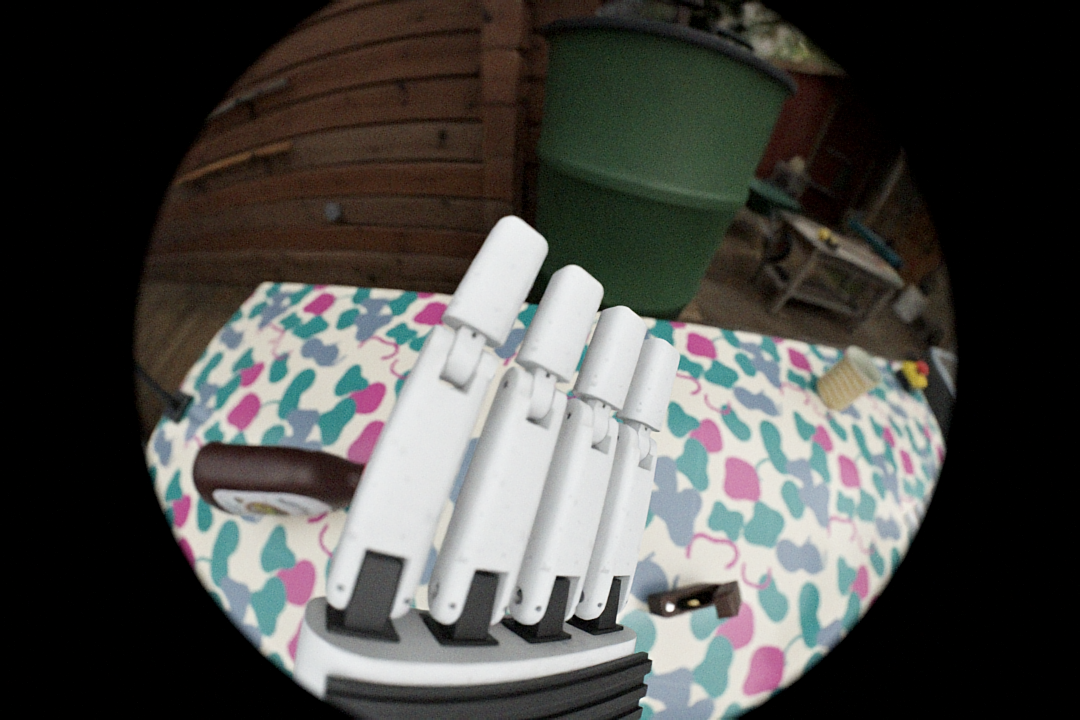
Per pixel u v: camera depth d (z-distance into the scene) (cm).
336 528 25.8
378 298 50.4
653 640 21.5
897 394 45.8
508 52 60.5
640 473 7.5
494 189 94.4
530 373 6.7
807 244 156.9
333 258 148.3
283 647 15.8
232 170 99.8
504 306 5.8
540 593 5.1
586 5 59.0
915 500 28.5
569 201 60.5
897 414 41.8
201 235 132.9
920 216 256.3
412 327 46.2
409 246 139.8
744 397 42.4
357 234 135.2
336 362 40.2
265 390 35.3
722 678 17.9
